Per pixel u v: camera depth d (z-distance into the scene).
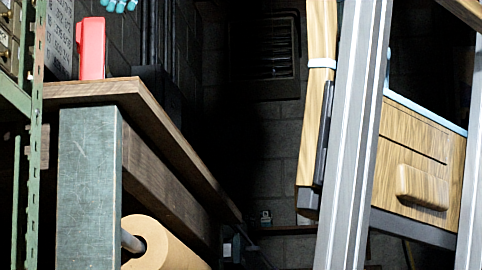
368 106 1.371
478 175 1.706
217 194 2.171
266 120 5.464
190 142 5.139
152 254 1.737
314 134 1.394
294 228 5.122
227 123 5.492
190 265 1.914
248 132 5.456
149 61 4.211
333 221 1.357
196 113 5.348
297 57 5.275
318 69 1.413
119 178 1.550
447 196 1.663
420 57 5.424
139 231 1.751
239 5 5.724
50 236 2.429
